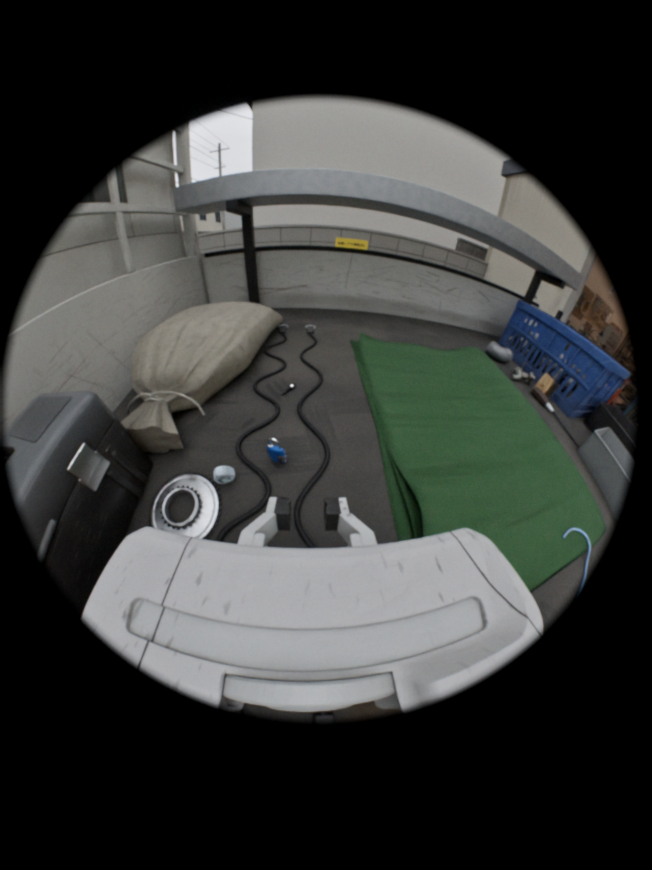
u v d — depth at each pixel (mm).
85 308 254
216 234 1999
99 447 174
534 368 592
